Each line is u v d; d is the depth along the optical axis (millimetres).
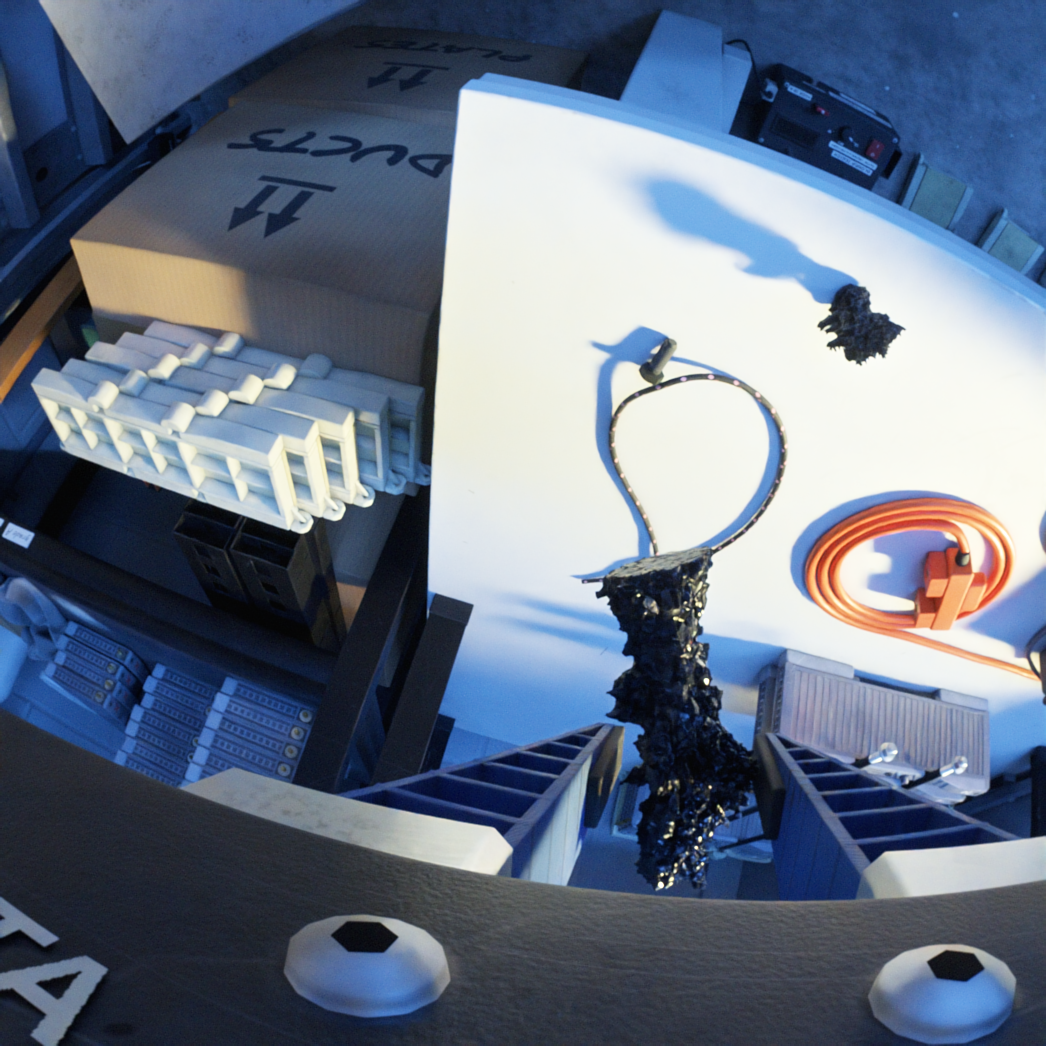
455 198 308
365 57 743
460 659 796
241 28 374
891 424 348
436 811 61
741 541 475
